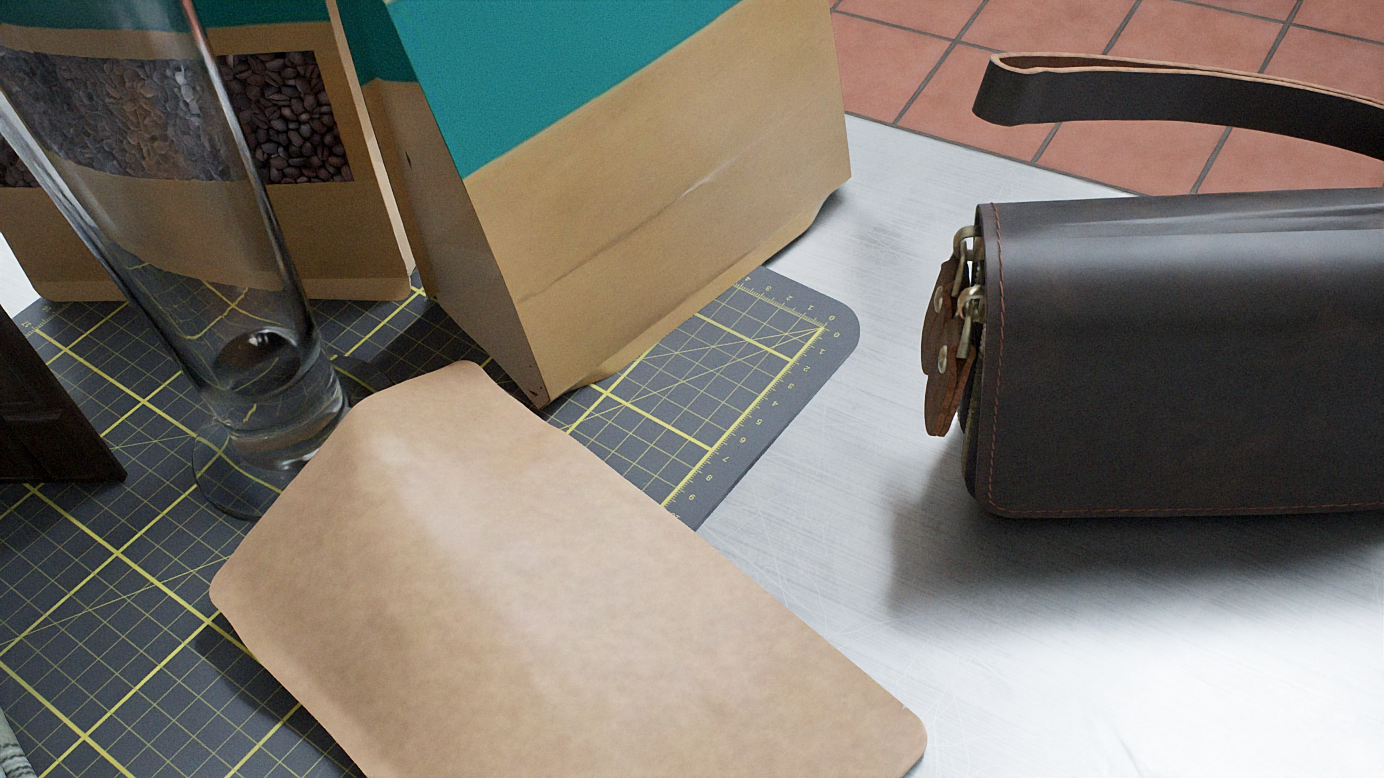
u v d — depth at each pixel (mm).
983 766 416
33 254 572
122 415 540
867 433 499
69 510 513
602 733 422
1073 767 413
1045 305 390
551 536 449
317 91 505
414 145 486
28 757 450
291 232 549
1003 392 414
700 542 463
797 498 484
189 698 457
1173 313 388
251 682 459
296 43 493
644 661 434
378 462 449
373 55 454
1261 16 1972
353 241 549
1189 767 409
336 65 497
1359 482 440
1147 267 388
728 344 530
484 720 421
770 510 482
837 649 439
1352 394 407
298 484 460
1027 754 416
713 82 492
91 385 552
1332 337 389
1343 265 382
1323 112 421
